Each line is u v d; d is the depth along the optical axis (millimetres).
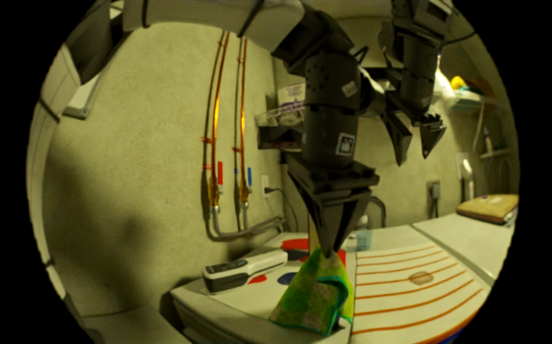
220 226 477
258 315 194
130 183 236
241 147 576
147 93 268
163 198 311
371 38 749
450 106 436
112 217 183
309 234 413
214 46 490
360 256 383
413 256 265
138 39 190
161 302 217
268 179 829
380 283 220
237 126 624
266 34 112
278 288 288
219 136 521
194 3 61
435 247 242
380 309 144
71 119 86
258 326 166
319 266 165
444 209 507
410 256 273
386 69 188
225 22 92
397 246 370
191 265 342
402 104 160
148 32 209
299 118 813
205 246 404
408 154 663
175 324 214
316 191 120
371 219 737
